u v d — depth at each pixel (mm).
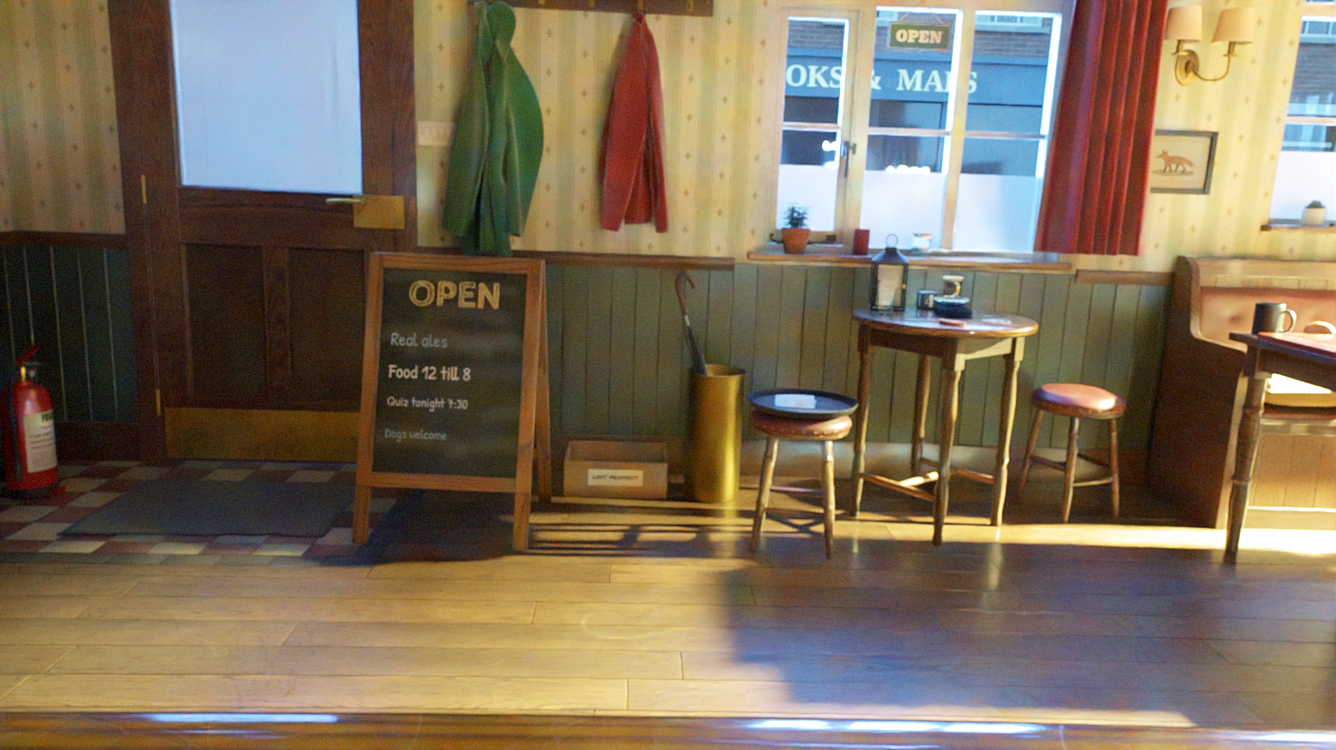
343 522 3206
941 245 3870
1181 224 3780
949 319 3219
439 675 2251
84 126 3558
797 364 3828
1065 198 3582
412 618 2533
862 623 2605
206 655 2309
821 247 3853
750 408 3858
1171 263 3808
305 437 3788
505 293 3062
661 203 3562
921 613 2682
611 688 2220
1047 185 3645
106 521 3133
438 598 2657
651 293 3752
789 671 2331
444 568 2861
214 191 3600
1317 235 3809
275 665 2272
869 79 3737
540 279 3049
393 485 3022
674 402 3839
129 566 2802
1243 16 3485
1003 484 3375
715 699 2191
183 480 3563
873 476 3367
